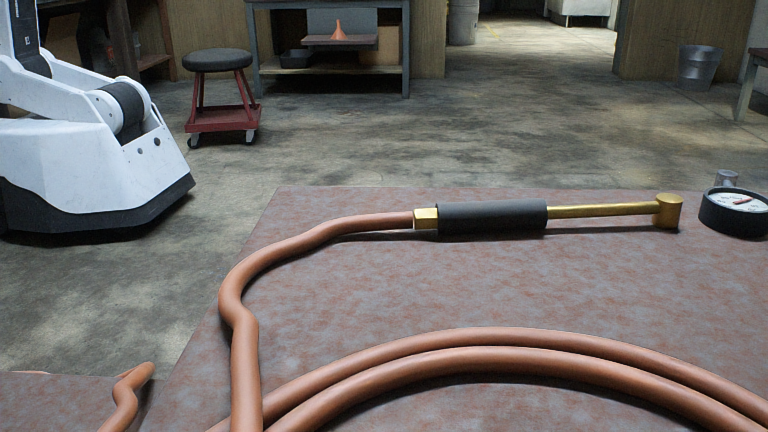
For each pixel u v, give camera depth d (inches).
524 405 10.66
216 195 83.14
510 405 10.67
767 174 89.06
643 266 15.29
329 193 20.13
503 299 13.94
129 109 69.01
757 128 112.60
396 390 11.09
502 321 13.12
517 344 11.80
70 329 53.49
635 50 150.66
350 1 126.54
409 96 137.92
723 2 143.74
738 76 152.01
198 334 12.76
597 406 10.59
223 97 139.59
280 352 12.18
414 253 16.11
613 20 252.43
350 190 20.36
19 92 67.66
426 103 131.48
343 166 93.67
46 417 17.53
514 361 11.21
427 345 11.64
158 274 62.79
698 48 146.65
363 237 17.03
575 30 252.38
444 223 16.61
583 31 249.34
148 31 154.99
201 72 97.26
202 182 87.91
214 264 64.75
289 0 126.52
